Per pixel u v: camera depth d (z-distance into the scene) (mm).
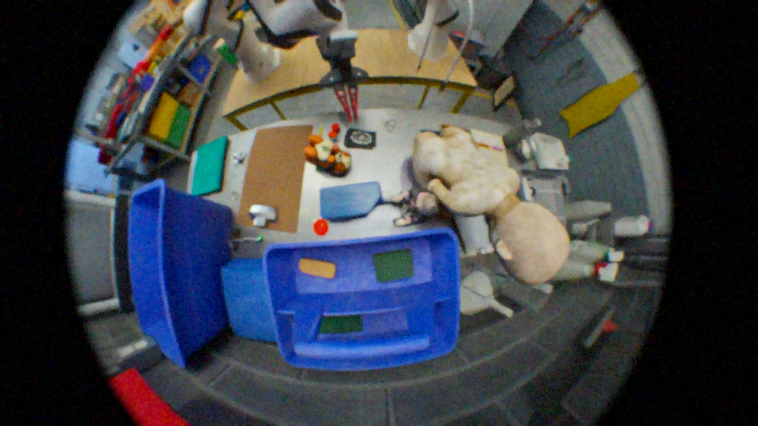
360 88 1447
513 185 200
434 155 282
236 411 111
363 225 396
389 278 347
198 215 264
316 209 400
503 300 370
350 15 1671
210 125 1427
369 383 236
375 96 1434
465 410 132
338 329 352
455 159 258
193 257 237
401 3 1596
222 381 158
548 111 1011
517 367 166
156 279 217
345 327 353
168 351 125
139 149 1459
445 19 301
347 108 372
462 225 396
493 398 131
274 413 136
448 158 267
